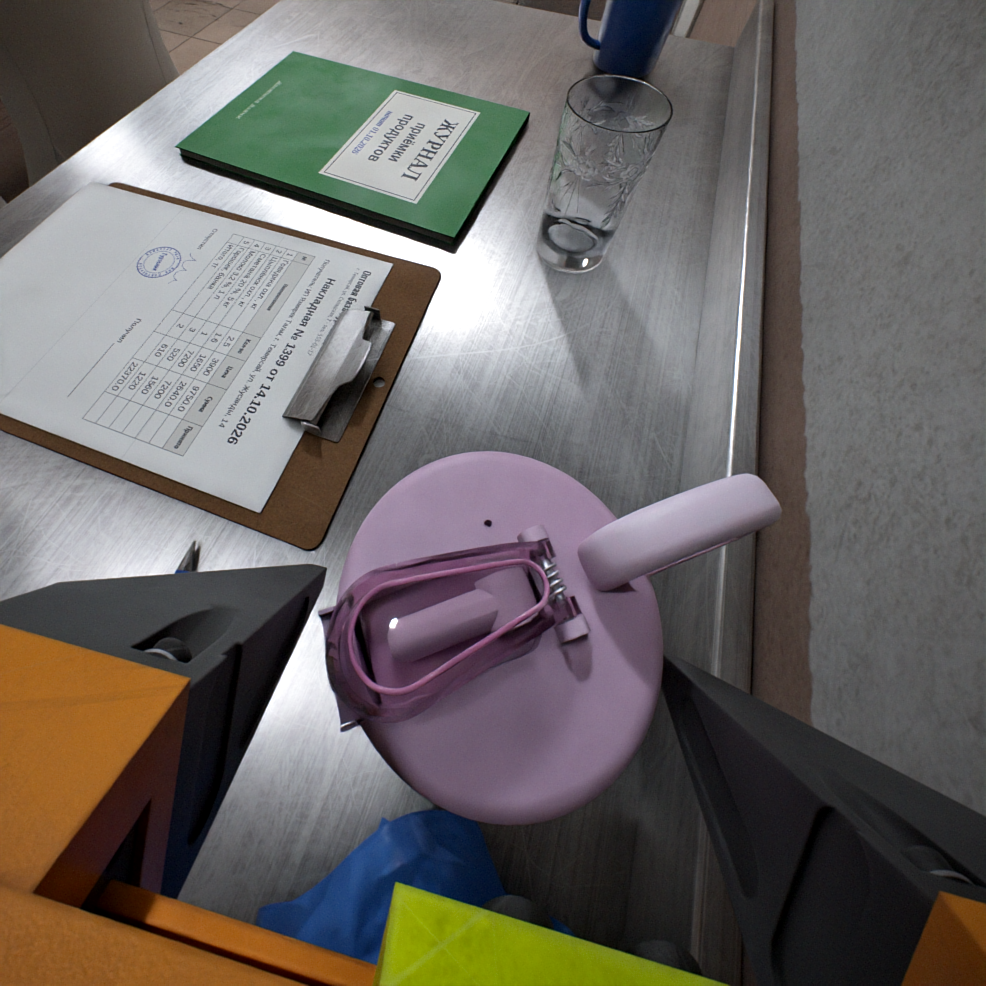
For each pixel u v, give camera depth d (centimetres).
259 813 22.2
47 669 5.4
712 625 21.7
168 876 6.2
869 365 20.6
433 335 37.1
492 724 9.6
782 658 19.8
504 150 48.5
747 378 28.5
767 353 30.0
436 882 20.1
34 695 5.1
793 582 20.7
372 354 35.6
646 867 20.4
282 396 33.6
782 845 6.9
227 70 57.9
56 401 33.1
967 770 12.1
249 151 47.7
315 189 44.7
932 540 15.1
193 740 6.1
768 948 6.8
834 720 16.4
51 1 90.1
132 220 42.9
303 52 60.5
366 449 32.0
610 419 33.5
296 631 10.5
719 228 41.7
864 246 23.9
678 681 10.4
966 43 21.5
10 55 96.3
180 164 48.0
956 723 12.7
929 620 14.3
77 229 42.2
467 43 62.5
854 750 8.3
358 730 24.0
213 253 40.9
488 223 44.1
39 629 6.2
